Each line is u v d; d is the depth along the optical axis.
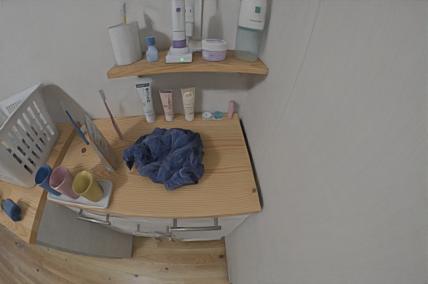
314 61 0.174
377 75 0.084
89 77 0.392
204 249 0.936
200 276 0.804
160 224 0.458
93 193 0.286
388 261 0.052
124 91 0.458
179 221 0.421
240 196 0.363
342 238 0.121
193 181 0.340
